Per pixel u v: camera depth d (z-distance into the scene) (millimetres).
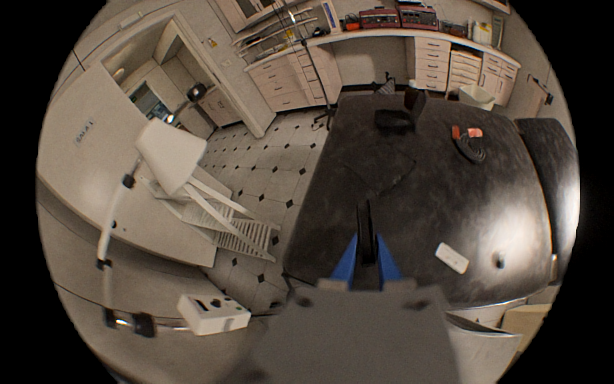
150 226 723
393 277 82
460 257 188
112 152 440
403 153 331
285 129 1925
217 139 2745
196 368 178
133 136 599
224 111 2358
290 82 1585
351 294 64
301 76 1475
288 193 1360
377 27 849
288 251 350
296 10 1032
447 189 271
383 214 311
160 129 255
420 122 394
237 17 950
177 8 400
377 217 313
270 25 1204
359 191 361
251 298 957
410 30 641
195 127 2688
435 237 239
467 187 246
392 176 346
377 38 1121
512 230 129
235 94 1482
